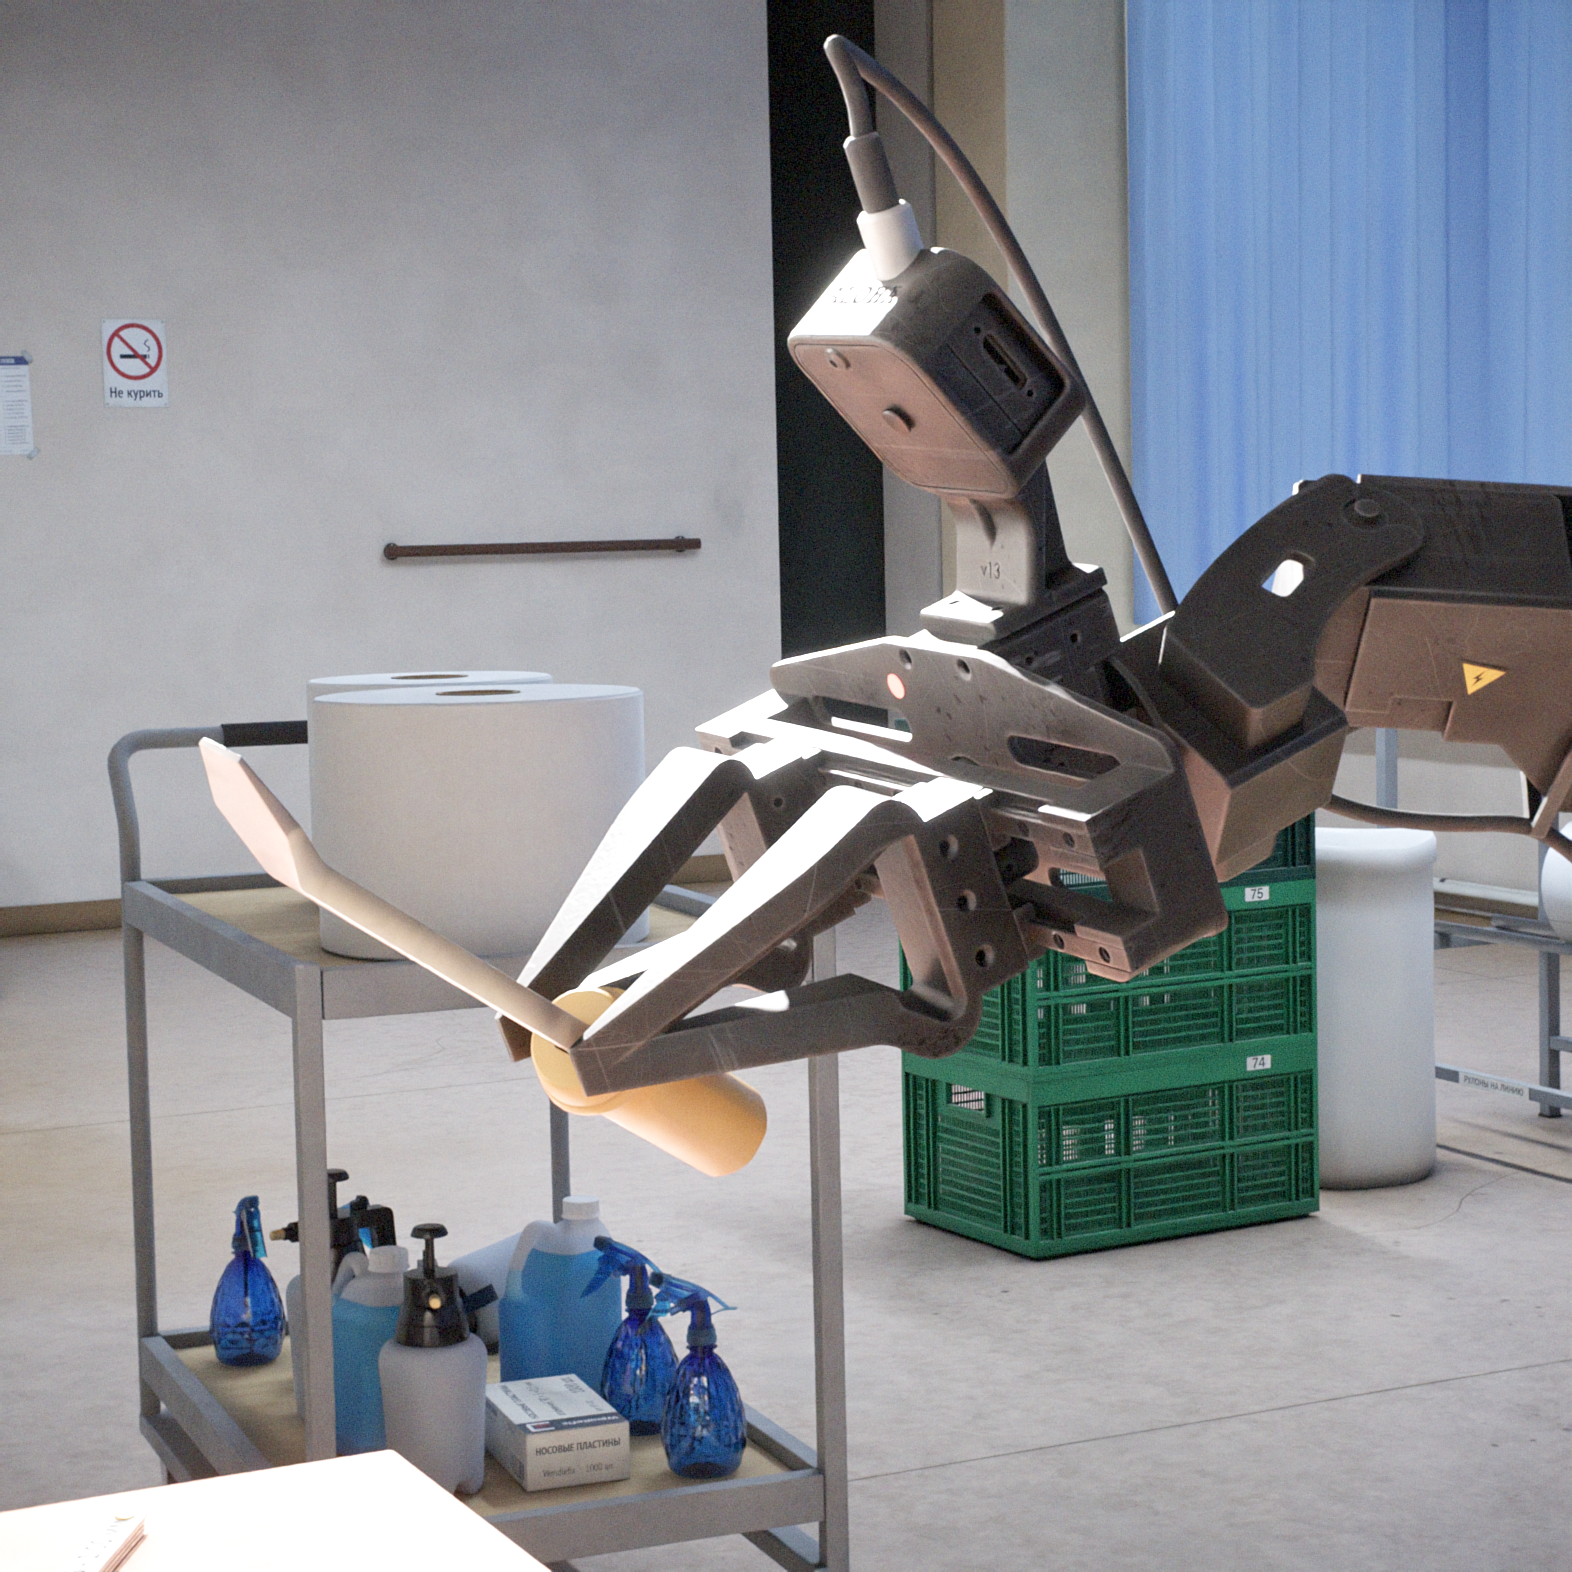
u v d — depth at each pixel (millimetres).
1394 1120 5764
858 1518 3944
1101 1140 5319
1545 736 715
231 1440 3402
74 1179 6122
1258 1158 5490
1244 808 668
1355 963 5723
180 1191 5985
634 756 3251
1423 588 688
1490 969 8433
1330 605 675
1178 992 5381
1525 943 6010
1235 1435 4262
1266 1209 5492
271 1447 3435
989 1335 4801
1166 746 602
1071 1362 4640
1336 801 737
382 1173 6104
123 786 3828
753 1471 3306
